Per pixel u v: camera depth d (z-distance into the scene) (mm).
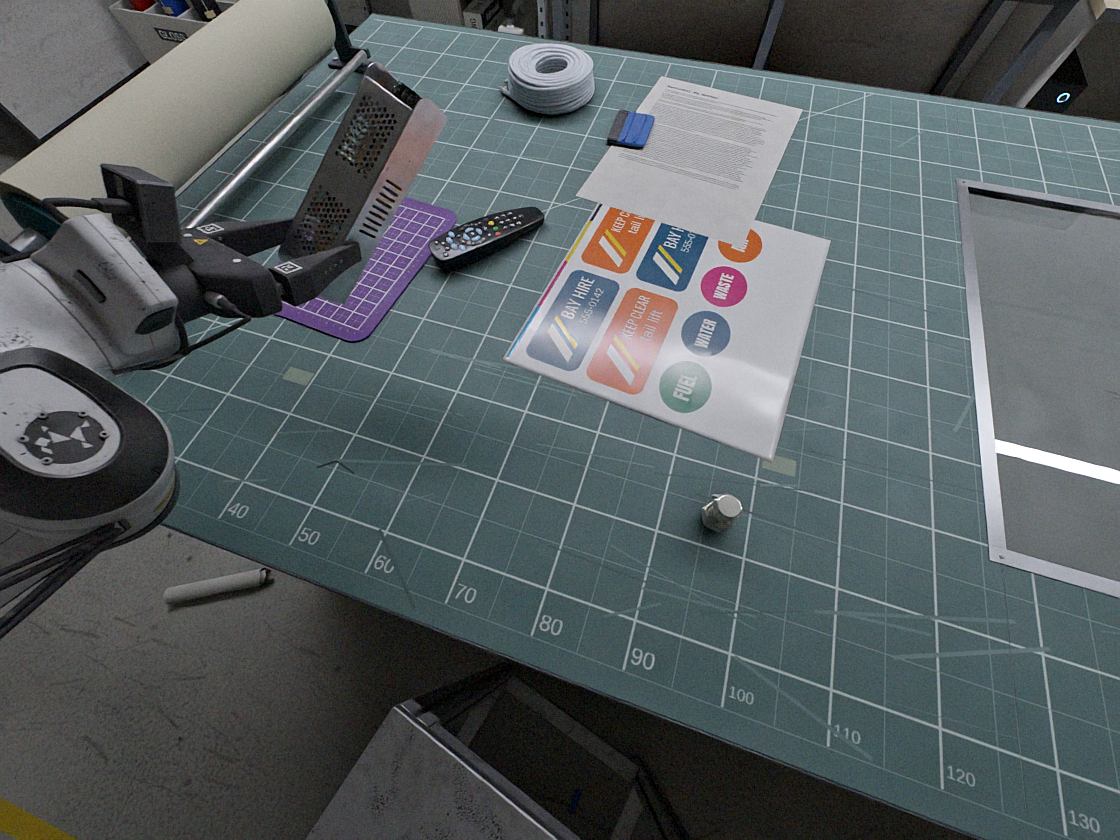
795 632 448
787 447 538
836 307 633
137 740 1171
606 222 720
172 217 320
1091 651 436
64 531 282
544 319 633
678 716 419
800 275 660
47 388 257
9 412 245
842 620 452
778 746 407
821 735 410
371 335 627
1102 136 794
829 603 460
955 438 539
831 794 1093
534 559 485
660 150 800
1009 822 380
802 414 558
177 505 521
